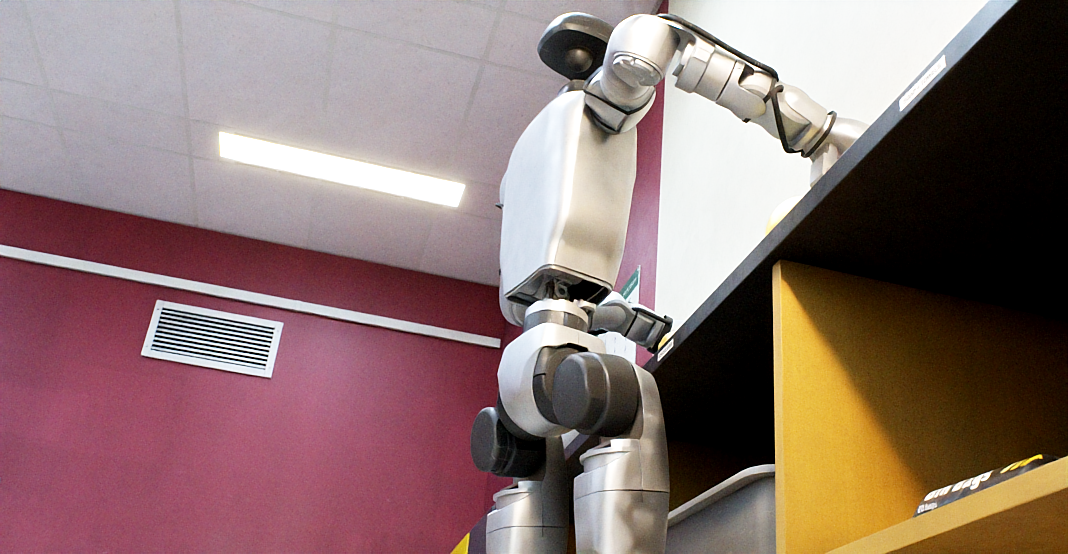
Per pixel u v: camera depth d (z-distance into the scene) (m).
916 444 1.032
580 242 1.354
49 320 4.921
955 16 1.659
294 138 4.514
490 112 4.219
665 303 2.856
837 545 0.962
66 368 4.845
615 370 1.204
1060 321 1.151
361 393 5.163
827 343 1.057
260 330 5.165
